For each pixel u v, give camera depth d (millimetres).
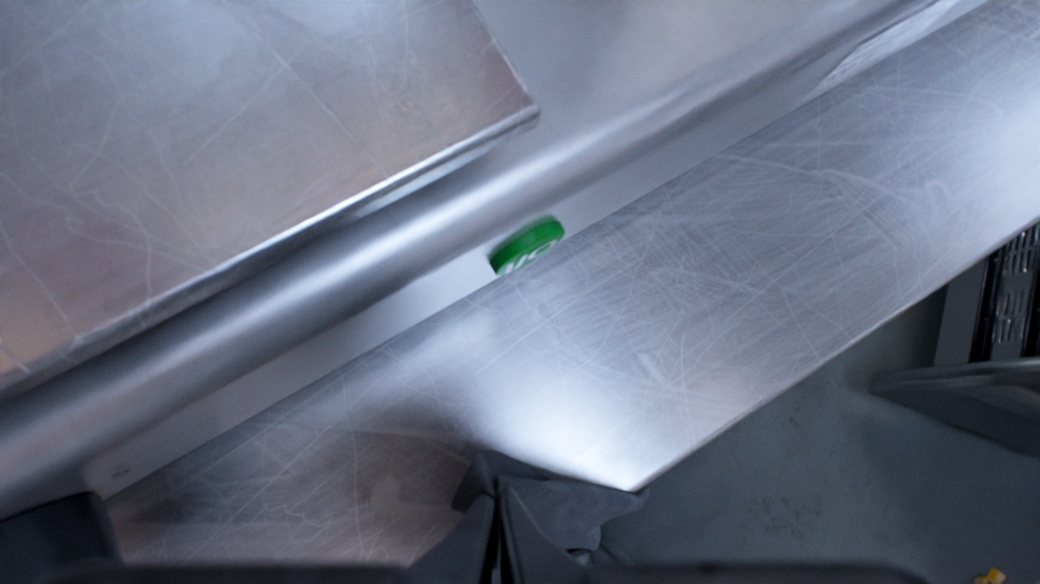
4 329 92
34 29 102
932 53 277
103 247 96
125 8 105
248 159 101
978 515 1129
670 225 248
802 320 244
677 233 247
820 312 246
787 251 250
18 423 123
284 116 103
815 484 1114
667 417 231
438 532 215
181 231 98
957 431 1160
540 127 148
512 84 108
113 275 95
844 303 247
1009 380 779
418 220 141
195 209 99
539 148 146
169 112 102
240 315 133
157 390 130
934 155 266
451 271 160
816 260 250
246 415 183
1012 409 867
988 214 262
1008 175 267
